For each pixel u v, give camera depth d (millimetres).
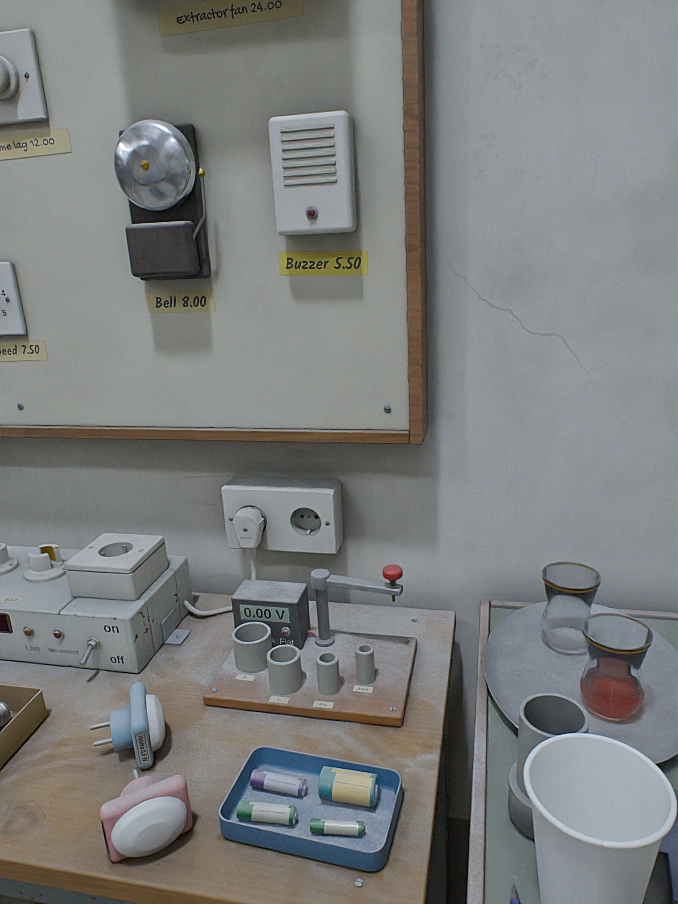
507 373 756
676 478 753
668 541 778
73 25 684
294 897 490
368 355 727
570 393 748
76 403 828
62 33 688
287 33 643
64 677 755
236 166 693
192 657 779
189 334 765
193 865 519
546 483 787
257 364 759
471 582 851
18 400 845
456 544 838
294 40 643
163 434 808
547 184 685
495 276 725
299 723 664
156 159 669
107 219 742
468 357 760
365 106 648
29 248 774
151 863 523
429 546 847
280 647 703
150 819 511
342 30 631
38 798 590
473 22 654
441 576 857
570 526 798
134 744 604
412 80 627
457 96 678
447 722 888
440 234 724
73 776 613
